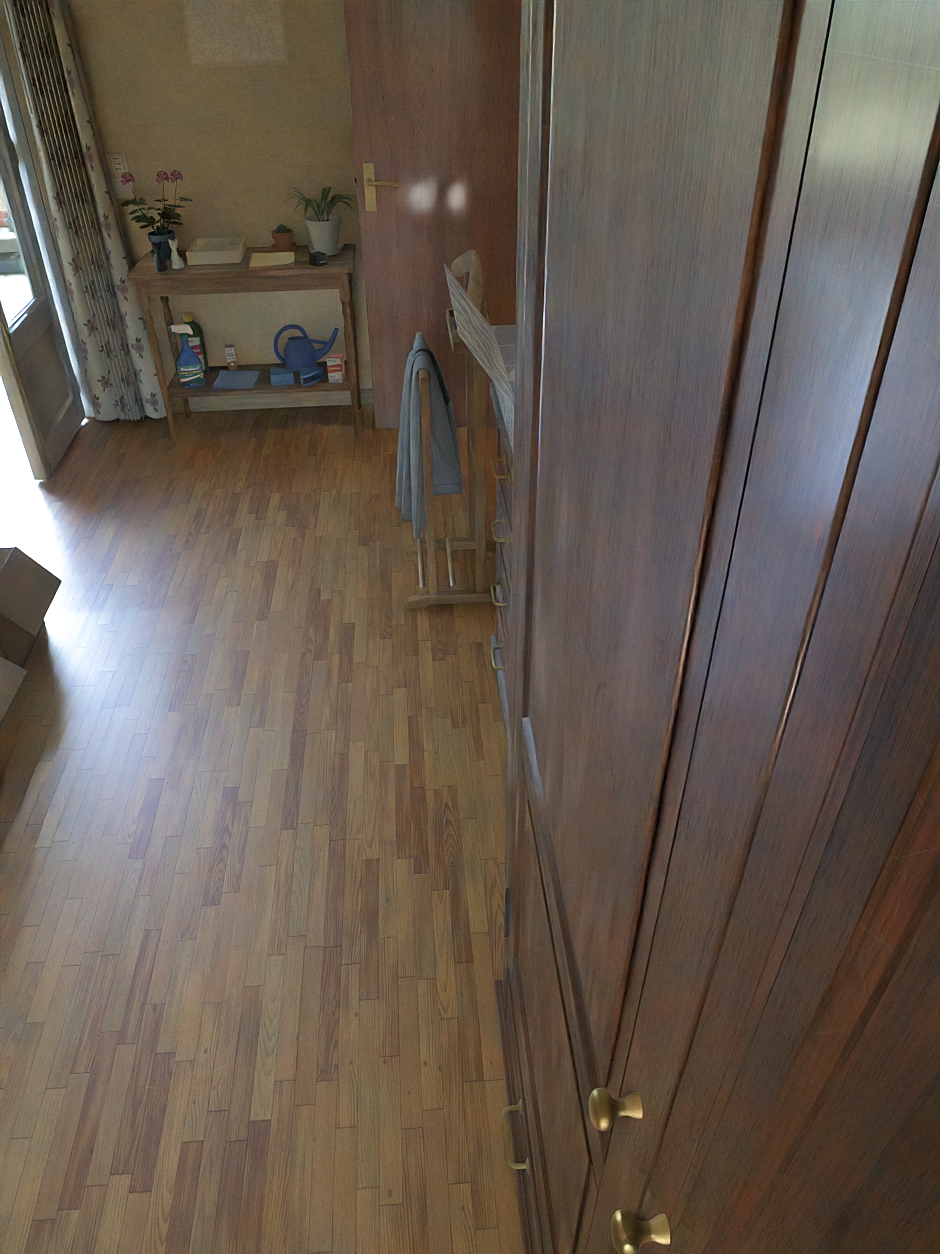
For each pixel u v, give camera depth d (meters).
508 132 3.251
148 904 1.956
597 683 0.594
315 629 2.778
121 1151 1.531
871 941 0.234
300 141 3.518
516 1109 1.360
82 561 3.107
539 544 0.835
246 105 3.420
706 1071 0.380
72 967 1.827
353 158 3.575
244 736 2.391
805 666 0.261
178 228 3.673
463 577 3.012
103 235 3.526
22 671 2.321
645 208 0.410
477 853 2.072
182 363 3.710
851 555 0.229
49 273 3.729
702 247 0.336
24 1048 1.682
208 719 2.445
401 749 2.350
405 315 3.664
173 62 3.305
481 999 1.774
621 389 0.479
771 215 0.280
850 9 0.208
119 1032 1.712
